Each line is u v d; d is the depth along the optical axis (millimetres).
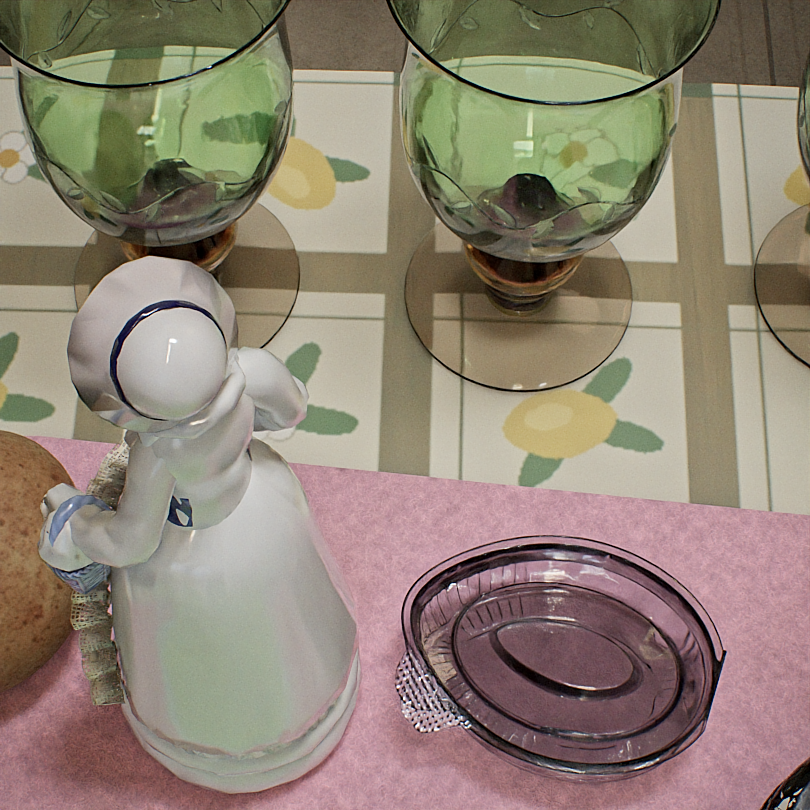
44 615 563
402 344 666
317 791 582
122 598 497
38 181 696
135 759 587
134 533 449
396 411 653
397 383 658
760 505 634
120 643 522
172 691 517
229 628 489
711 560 620
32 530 560
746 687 599
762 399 656
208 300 410
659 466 641
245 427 448
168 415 401
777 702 597
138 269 404
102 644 524
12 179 696
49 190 694
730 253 682
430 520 627
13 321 667
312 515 502
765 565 619
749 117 712
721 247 686
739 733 592
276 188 694
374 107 712
